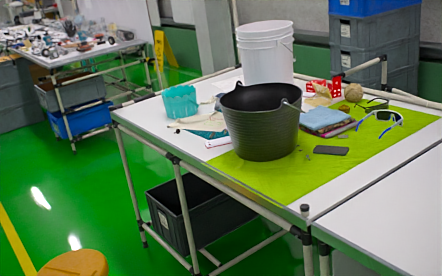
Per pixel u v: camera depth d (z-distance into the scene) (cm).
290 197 147.1
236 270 261.4
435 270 108.7
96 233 316.9
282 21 244.1
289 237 282.5
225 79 281.1
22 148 487.6
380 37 333.8
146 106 254.1
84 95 452.1
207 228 256.6
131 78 695.2
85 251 231.4
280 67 231.4
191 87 236.9
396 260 113.7
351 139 179.7
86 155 445.8
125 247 297.0
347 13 333.8
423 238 119.9
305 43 491.0
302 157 171.5
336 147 173.1
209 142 192.6
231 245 283.3
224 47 590.5
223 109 169.4
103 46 466.1
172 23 694.0
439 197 135.7
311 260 142.9
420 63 376.8
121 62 513.5
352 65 345.6
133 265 278.7
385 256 115.6
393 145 170.2
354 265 144.6
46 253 303.2
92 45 457.0
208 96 255.0
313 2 466.5
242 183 159.8
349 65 348.7
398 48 345.7
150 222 291.5
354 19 329.0
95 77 453.8
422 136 173.6
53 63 422.1
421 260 112.5
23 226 339.2
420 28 379.1
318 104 215.0
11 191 396.0
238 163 174.3
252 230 294.6
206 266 268.3
